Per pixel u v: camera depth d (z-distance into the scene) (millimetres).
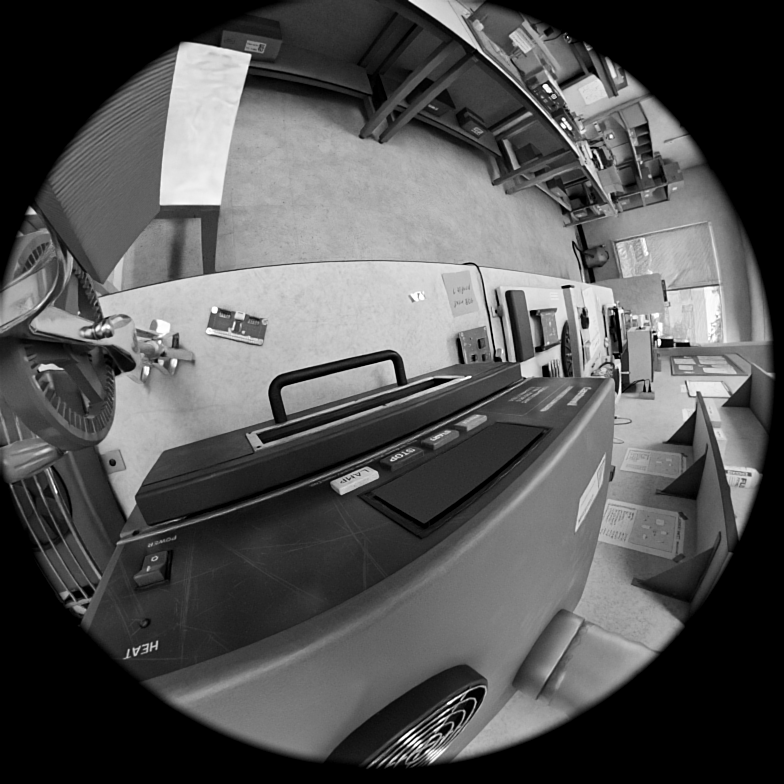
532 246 2527
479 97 1528
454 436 190
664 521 486
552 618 187
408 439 206
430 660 80
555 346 661
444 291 437
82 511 132
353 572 83
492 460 142
